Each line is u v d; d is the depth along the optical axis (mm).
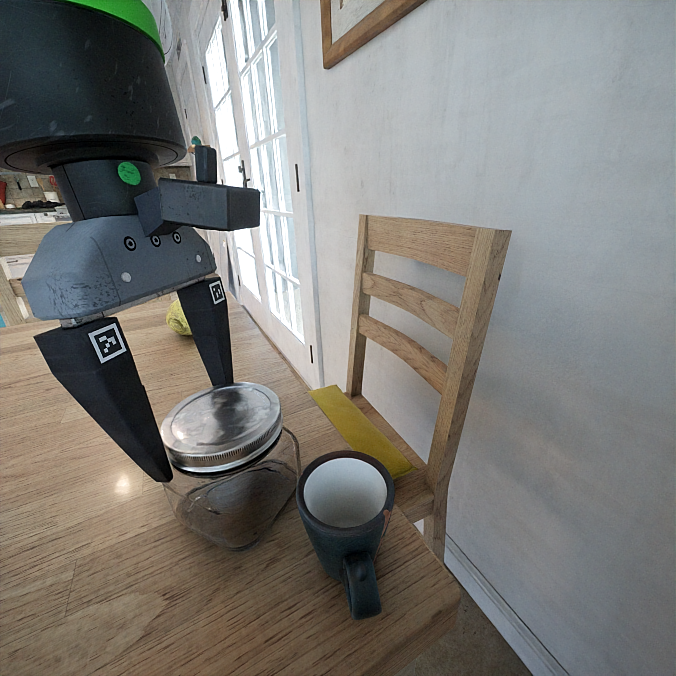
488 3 505
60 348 166
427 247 613
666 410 423
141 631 207
